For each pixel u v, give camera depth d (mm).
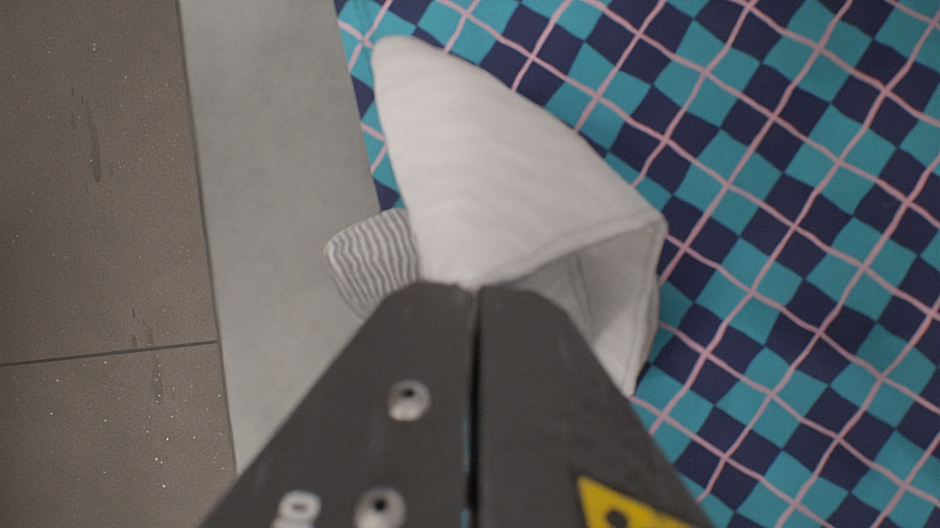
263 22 202
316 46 200
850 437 188
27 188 1151
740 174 189
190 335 1130
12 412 1164
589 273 159
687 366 190
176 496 1139
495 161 125
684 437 192
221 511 75
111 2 1128
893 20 184
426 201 124
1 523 1172
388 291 171
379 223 191
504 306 110
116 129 1133
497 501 79
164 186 1127
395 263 178
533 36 193
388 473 81
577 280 153
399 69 136
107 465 1150
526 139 129
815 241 187
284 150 202
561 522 77
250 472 80
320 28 200
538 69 193
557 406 93
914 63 183
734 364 188
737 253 189
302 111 201
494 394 93
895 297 185
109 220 1138
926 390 185
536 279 145
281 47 201
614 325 167
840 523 189
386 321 104
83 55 1136
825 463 189
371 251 180
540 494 80
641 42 190
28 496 1165
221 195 204
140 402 1141
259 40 202
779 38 187
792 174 187
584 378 98
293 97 201
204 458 1133
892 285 185
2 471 1169
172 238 1128
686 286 191
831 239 187
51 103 1143
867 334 185
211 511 75
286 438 84
